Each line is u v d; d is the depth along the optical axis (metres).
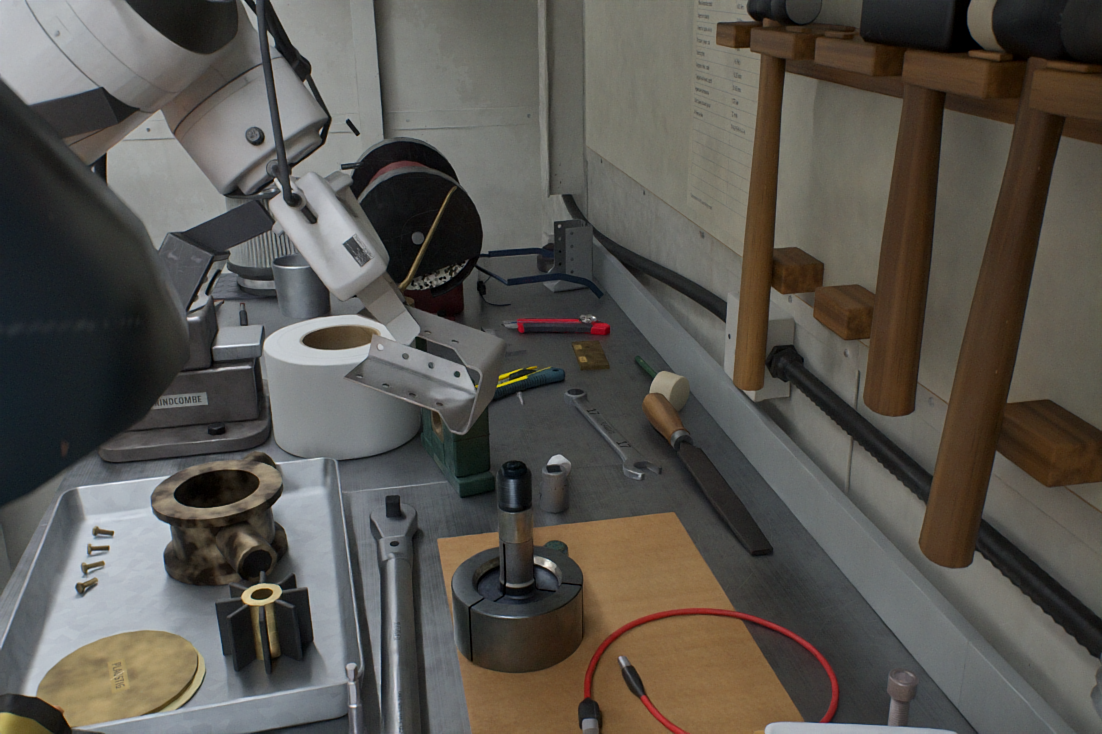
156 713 0.647
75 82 0.553
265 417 1.111
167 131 2.024
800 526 0.916
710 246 1.180
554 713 0.692
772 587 0.828
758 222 0.844
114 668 0.729
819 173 0.848
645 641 0.763
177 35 0.557
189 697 0.706
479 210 2.206
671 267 1.344
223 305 1.531
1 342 0.103
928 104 0.596
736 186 1.031
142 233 0.142
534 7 2.081
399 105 2.096
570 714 0.691
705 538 0.899
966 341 0.541
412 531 0.896
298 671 0.733
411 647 0.724
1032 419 0.560
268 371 1.054
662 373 1.149
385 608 0.767
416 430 1.102
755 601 0.810
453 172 1.581
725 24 0.837
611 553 0.877
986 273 0.525
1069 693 0.628
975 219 0.641
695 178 1.151
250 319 1.469
